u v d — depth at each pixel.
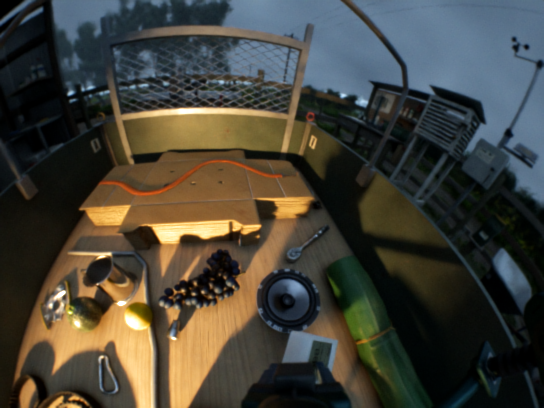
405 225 0.360
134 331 0.286
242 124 0.789
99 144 0.574
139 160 0.777
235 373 0.273
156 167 0.638
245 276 0.463
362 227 0.530
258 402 0.075
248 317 0.377
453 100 0.756
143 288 0.372
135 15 15.435
